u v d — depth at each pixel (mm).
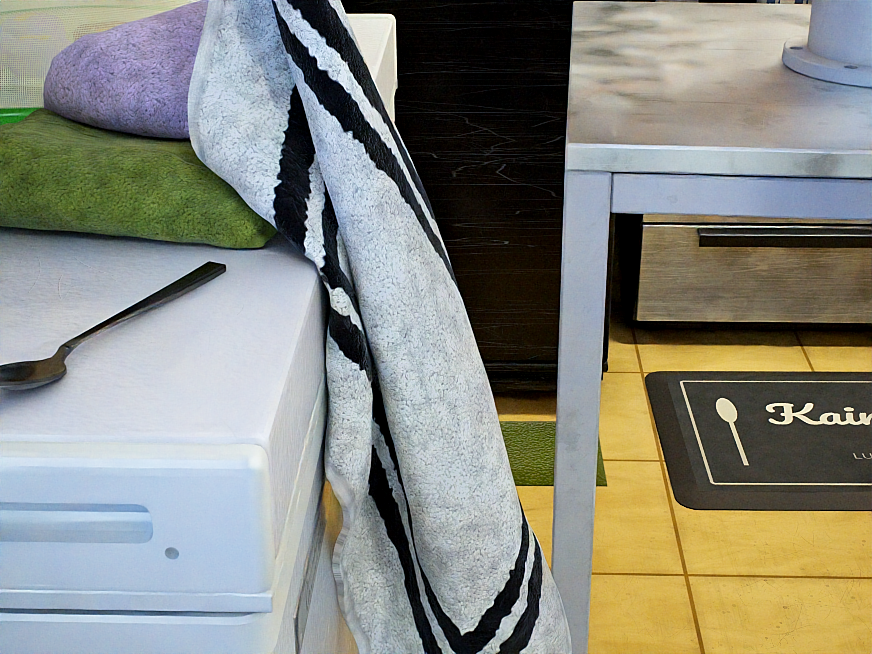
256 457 486
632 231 2543
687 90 846
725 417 2249
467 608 729
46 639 517
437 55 2015
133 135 752
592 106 816
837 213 752
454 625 736
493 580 724
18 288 624
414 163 2088
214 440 500
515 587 732
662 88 851
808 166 741
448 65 2021
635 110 807
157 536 495
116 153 673
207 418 511
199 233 659
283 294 615
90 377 543
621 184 758
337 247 659
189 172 672
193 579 503
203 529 493
